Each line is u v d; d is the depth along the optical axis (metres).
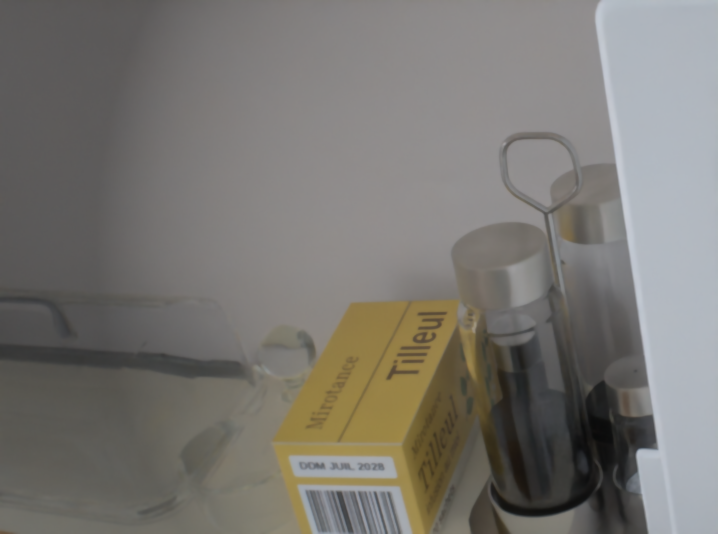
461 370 0.844
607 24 0.436
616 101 0.447
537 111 0.827
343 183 0.883
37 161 0.939
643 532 0.771
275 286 0.935
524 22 0.803
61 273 0.980
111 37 0.876
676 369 0.488
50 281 0.987
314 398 0.790
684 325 0.479
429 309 0.856
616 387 0.742
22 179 0.950
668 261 0.469
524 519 0.761
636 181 0.458
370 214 0.889
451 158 0.856
